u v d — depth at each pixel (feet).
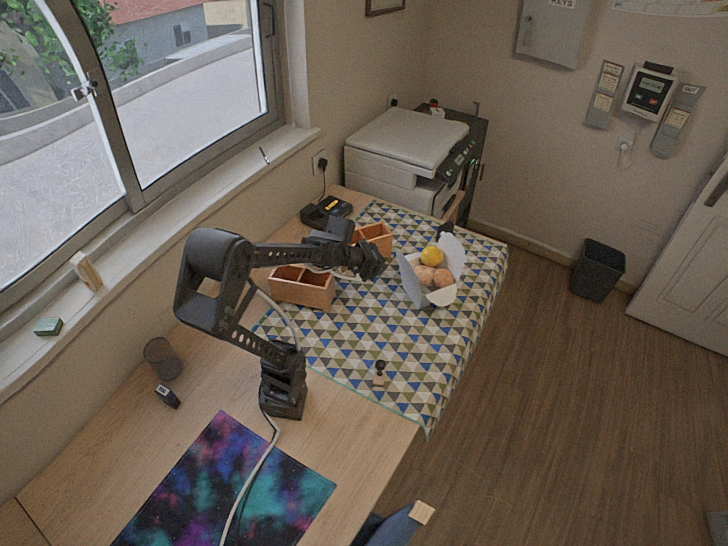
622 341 6.396
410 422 2.995
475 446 5.193
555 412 5.507
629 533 4.117
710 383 5.664
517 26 5.164
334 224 3.075
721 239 4.842
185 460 2.676
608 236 6.756
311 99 4.161
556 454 5.031
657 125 4.939
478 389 5.828
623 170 5.780
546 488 4.686
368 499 2.567
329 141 4.871
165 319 3.470
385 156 4.726
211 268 1.604
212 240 1.614
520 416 5.492
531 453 5.073
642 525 4.174
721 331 5.787
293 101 4.228
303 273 3.645
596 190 6.333
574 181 6.481
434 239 4.478
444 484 4.821
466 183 6.470
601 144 5.733
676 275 5.669
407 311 3.759
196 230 1.678
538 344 6.394
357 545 2.984
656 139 4.946
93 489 2.399
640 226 6.215
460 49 5.956
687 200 5.356
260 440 2.850
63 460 2.524
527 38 5.020
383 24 4.705
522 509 4.506
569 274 7.572
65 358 2.472
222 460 2.710
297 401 2.871
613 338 6.450
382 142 4.774
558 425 5.352
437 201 5.007
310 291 3.551
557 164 6.463
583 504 4.460
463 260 3.494
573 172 6.381
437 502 4.647
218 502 2.475
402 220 4.709
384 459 2.784
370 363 3.361
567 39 4.696
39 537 2.163
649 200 5.805
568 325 6.670
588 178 6.281
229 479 2.610
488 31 5.474
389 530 2.014
